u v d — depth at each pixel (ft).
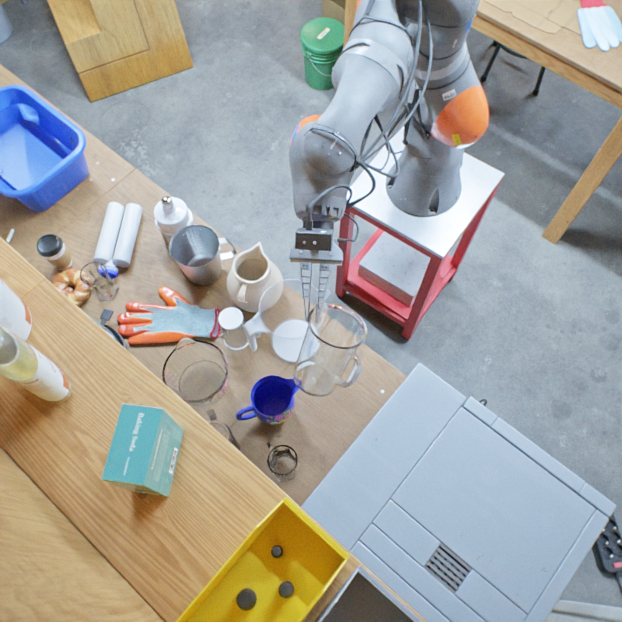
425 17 3.686
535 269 8.345
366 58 3.482
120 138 9.437
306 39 9.085
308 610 2.115
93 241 5.201
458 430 3.343
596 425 7.408
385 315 8.080
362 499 3.193
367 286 7.726
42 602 1.559
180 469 2.568
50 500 2.532
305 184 3.501
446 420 3.367
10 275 2.983
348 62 3.510
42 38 10.414
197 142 9.386
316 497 3.201
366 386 4.609
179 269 5.073
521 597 2.984
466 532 3.118
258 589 2.358
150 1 8.801
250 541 2.334
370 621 2.305
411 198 5.797
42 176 4.938
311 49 9.015
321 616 2.169
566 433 7.372
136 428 2.249
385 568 3.050
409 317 7.289
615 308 8.075
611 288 8.203
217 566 2.405
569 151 9.203
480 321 8.023
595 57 6.129
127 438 2.234
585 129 9.382
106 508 2.505
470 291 8.215
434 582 3.020
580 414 7.470
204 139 9.410
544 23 6.333
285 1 10.708
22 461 2.593
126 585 2.342
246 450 4.414
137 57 9.446
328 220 3.565
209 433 2.631
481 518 3.146
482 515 3.152
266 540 2.434
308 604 2.333
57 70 10.080
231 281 4.592
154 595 2.363
